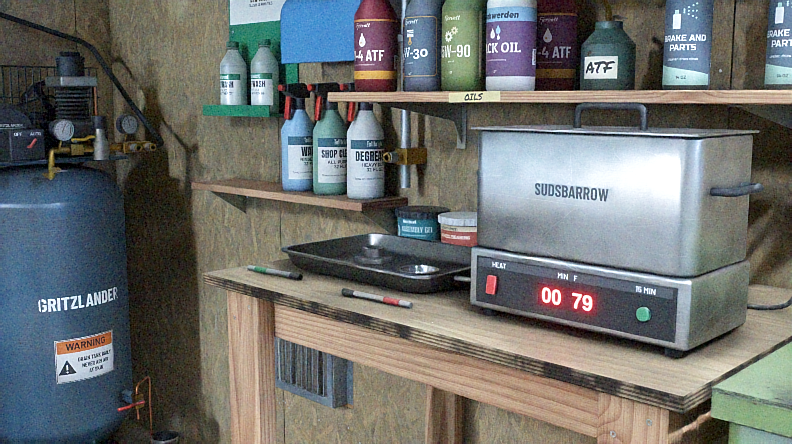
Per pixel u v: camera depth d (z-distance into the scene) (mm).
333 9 1871
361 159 1894
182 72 2558
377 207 1881
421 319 1183
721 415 844
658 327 1006
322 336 1386
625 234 1026
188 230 2628
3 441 2313
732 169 1027
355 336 1329
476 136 1792
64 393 2286
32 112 2503
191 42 2507
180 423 2788
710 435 1013
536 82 1533
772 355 952
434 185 1891
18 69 2638
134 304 2922
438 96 1461
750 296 1320
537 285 1123
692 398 892
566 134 1071
